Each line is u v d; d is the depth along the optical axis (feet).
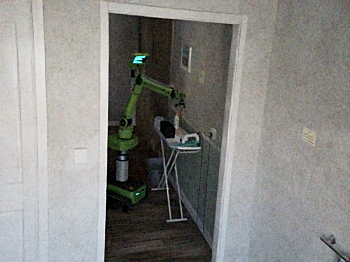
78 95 7.589
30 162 7.800
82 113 7.702
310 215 7.505
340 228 6.741
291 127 8.048
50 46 7.205
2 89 7.307
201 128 13.287
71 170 7.920
